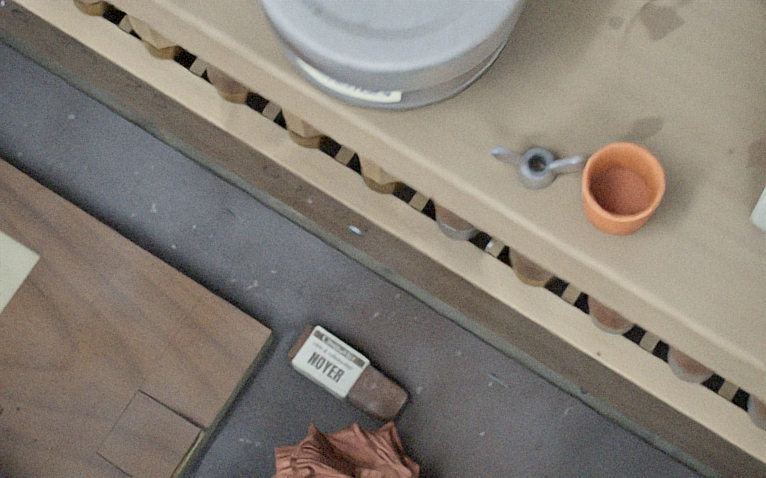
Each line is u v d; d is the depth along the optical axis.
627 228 0.476
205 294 1.027
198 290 1.028
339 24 0.461
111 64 0.909
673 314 0.477
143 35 0.878
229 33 0.499
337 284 1.045
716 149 0.489
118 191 1.062
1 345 1.019
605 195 0.483
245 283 1.046
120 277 1.030
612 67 0.496
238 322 1.023
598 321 0.846
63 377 1.014
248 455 1.017
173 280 1.030
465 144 0.489
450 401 1.026
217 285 1.045
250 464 1.016
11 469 0.999
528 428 1.021
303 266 1.048
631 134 0.490
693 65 0.496
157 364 1.016
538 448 1.018
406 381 1.029
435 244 0.875
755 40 0.498
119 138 1.071
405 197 0.927
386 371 1.031
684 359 0.812
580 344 0.861
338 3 0.464
